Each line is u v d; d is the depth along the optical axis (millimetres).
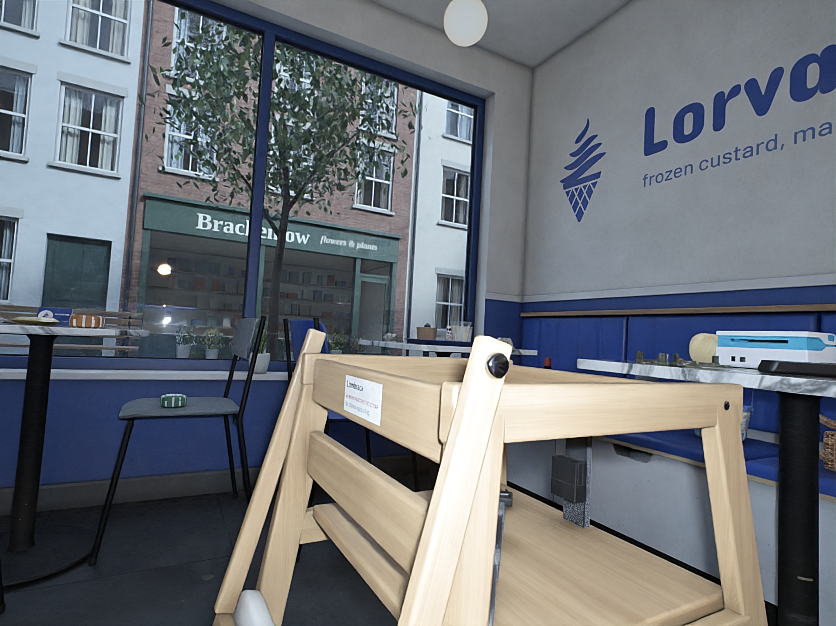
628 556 557
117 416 1998
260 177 2392
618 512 1742
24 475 1485
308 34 2512
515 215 3053
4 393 1827
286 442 654
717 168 2025
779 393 929
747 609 469
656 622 431
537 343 2801
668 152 2232
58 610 1243
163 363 2170
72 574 1419
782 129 1821
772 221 1826
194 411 1682
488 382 316
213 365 2270
